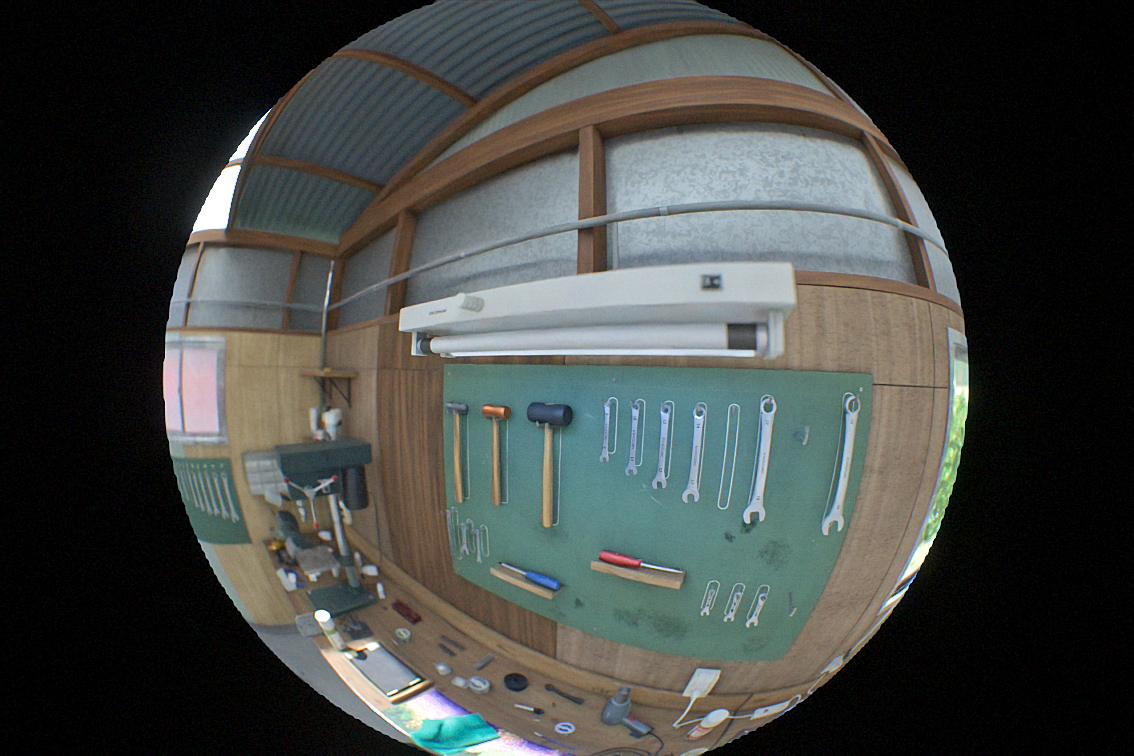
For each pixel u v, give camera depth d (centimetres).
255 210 96.7
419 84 82.4
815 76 32.2
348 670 50.9
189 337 67.1
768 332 31.6
